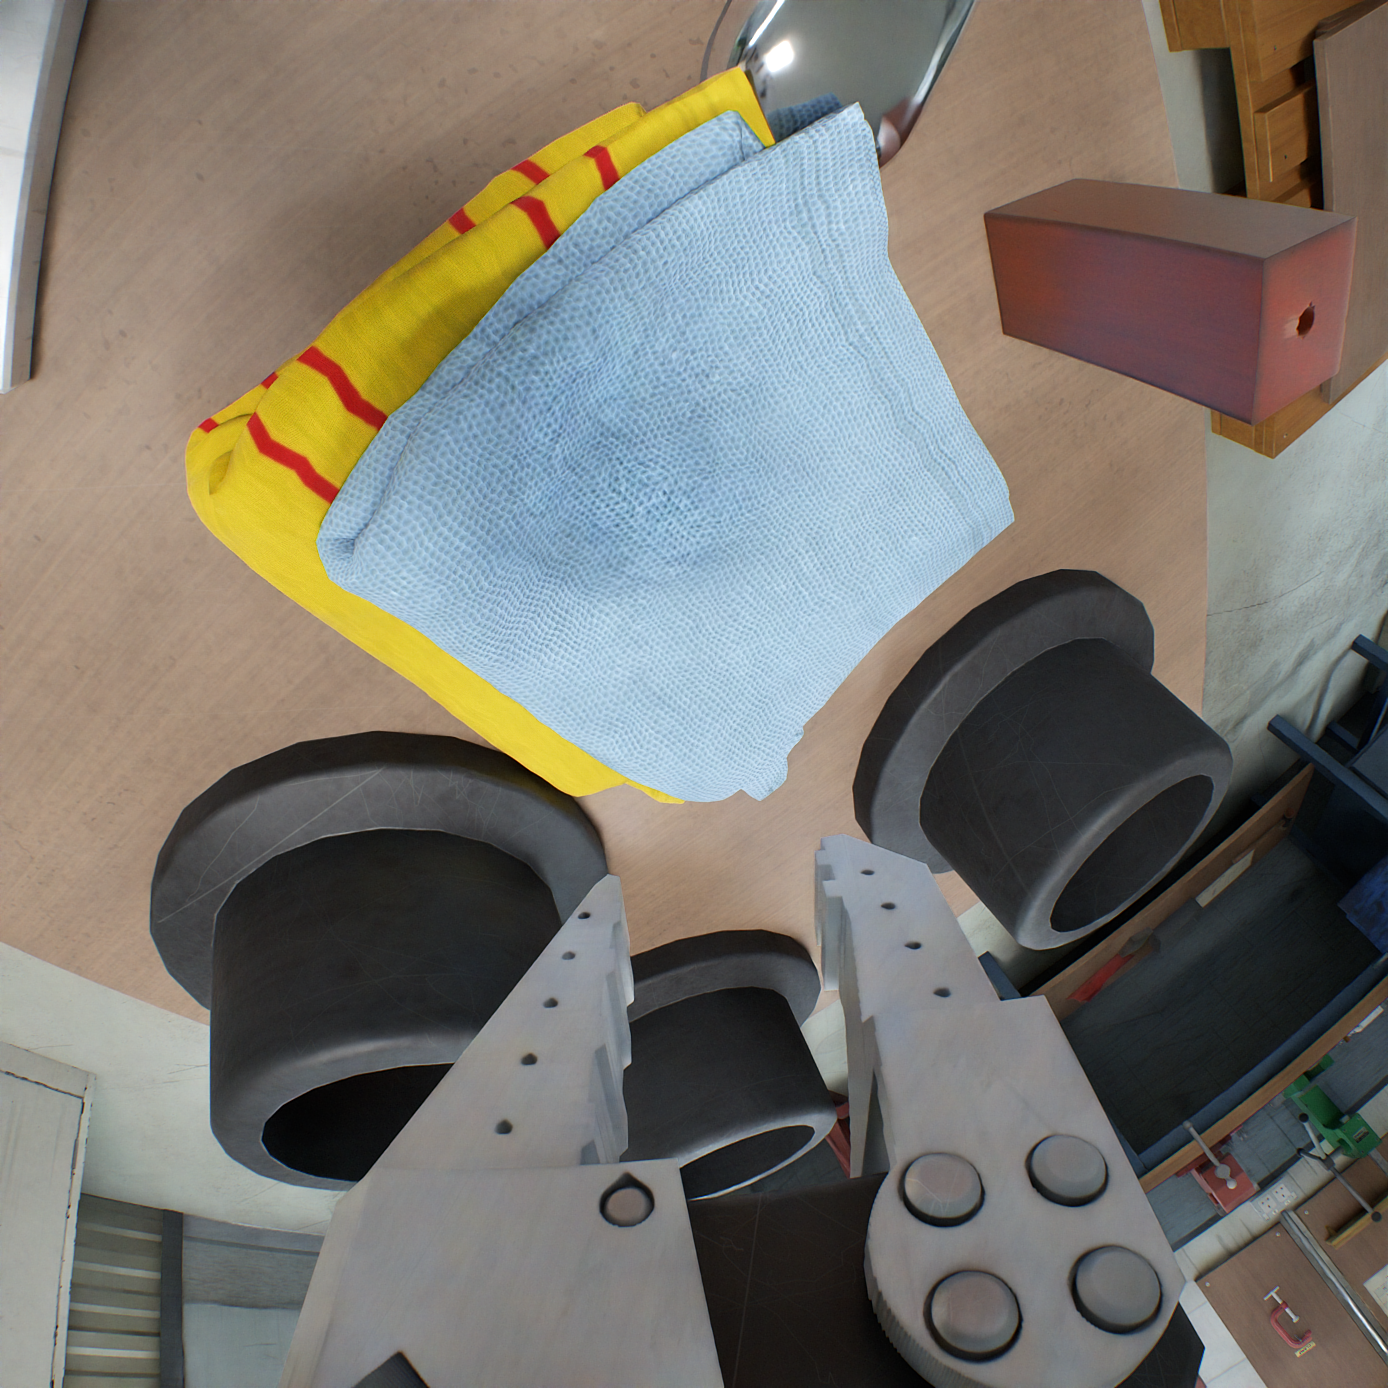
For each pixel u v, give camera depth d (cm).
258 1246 186.3
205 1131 137.6
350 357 14.6
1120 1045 231.5
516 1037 7.8
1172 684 41.3
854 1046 8.2
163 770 21.1
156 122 11.6
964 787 30.3
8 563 15.6
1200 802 29.8
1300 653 190.0
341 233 14.7
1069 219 16.9
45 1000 98.6
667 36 14.2
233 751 21.8
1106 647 30.5
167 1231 152.0
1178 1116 205.9
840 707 30.7
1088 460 27.3
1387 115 63.1
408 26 12.3
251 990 18.8
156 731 20.3
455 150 14.4
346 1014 17.8
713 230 15.6
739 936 38.3
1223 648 165.2
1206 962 231.0
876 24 13.2
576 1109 6.6
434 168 14.5
